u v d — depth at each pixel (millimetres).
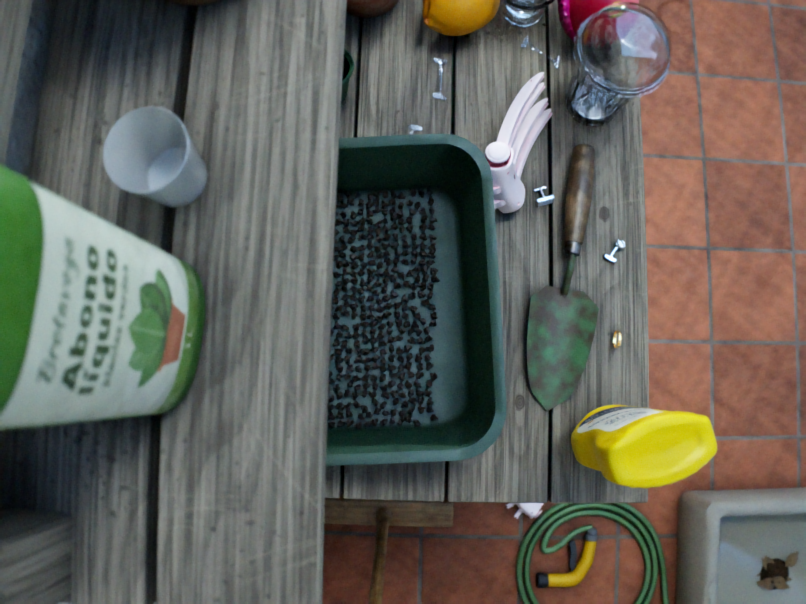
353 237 709
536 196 724
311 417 338
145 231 352
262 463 335
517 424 692
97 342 226
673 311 1570
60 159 358
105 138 360
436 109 737
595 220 720
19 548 280
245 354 343
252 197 354
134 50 367
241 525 331
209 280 348
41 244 187
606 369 698
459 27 700
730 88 1646
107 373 238
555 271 713
